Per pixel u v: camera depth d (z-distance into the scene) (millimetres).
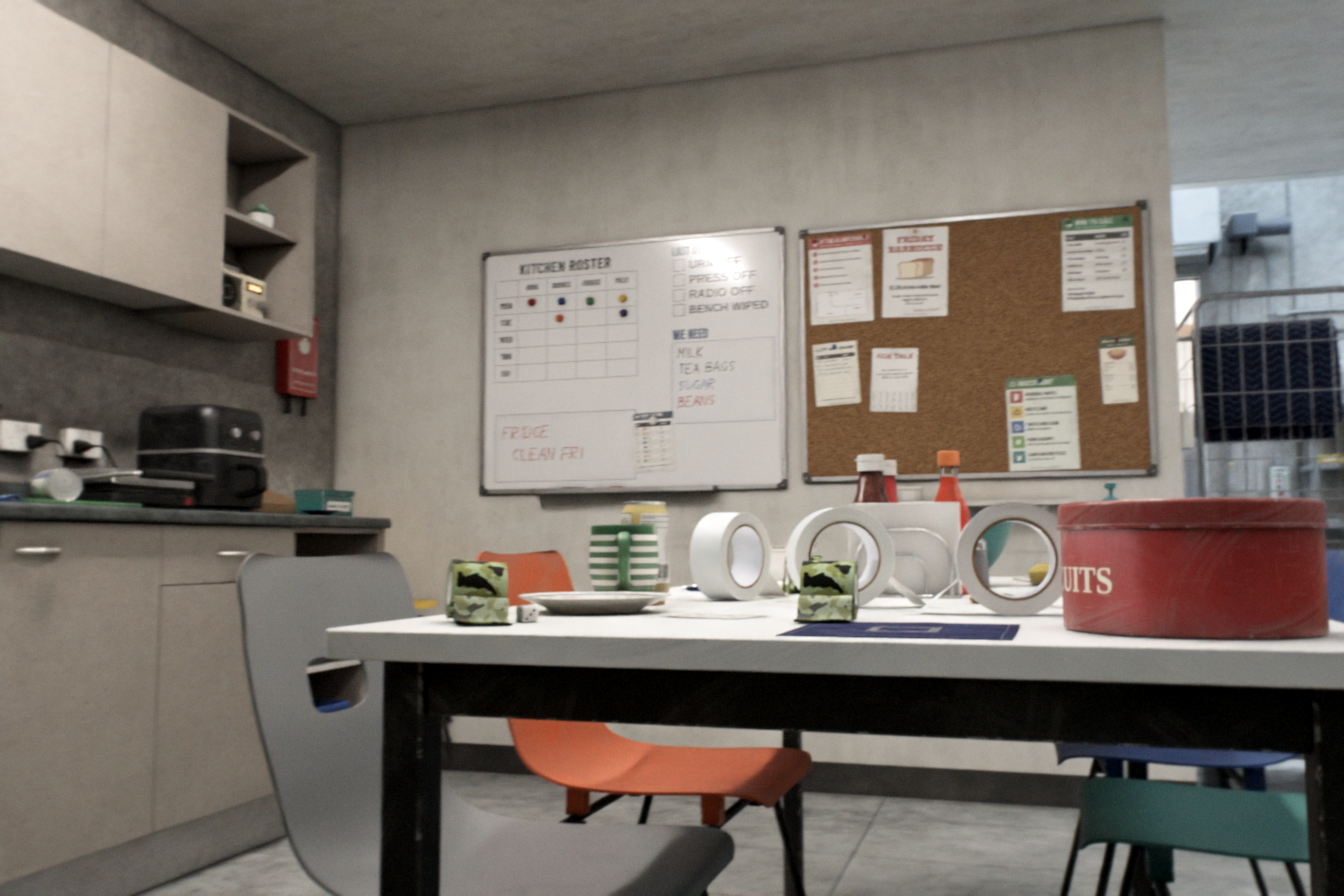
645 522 1492
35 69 2720
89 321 3238
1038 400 3595
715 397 3917
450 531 4193
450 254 4285
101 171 2907
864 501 1656
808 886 2692
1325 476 8688
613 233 4092
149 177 3068
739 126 3981
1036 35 3700
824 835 3166
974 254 3691
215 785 2844
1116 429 3520
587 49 3791
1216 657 765
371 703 1438
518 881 1266
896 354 3740
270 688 1241
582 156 4153
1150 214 3553
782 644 853
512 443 4133
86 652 2467
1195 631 831
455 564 1052
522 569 2010
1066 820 3327
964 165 3737
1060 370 3583
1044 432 3583
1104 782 1709
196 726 2785
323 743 1324
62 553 2414
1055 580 1116
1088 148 3624
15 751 2288
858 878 2755
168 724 2695
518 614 1049
